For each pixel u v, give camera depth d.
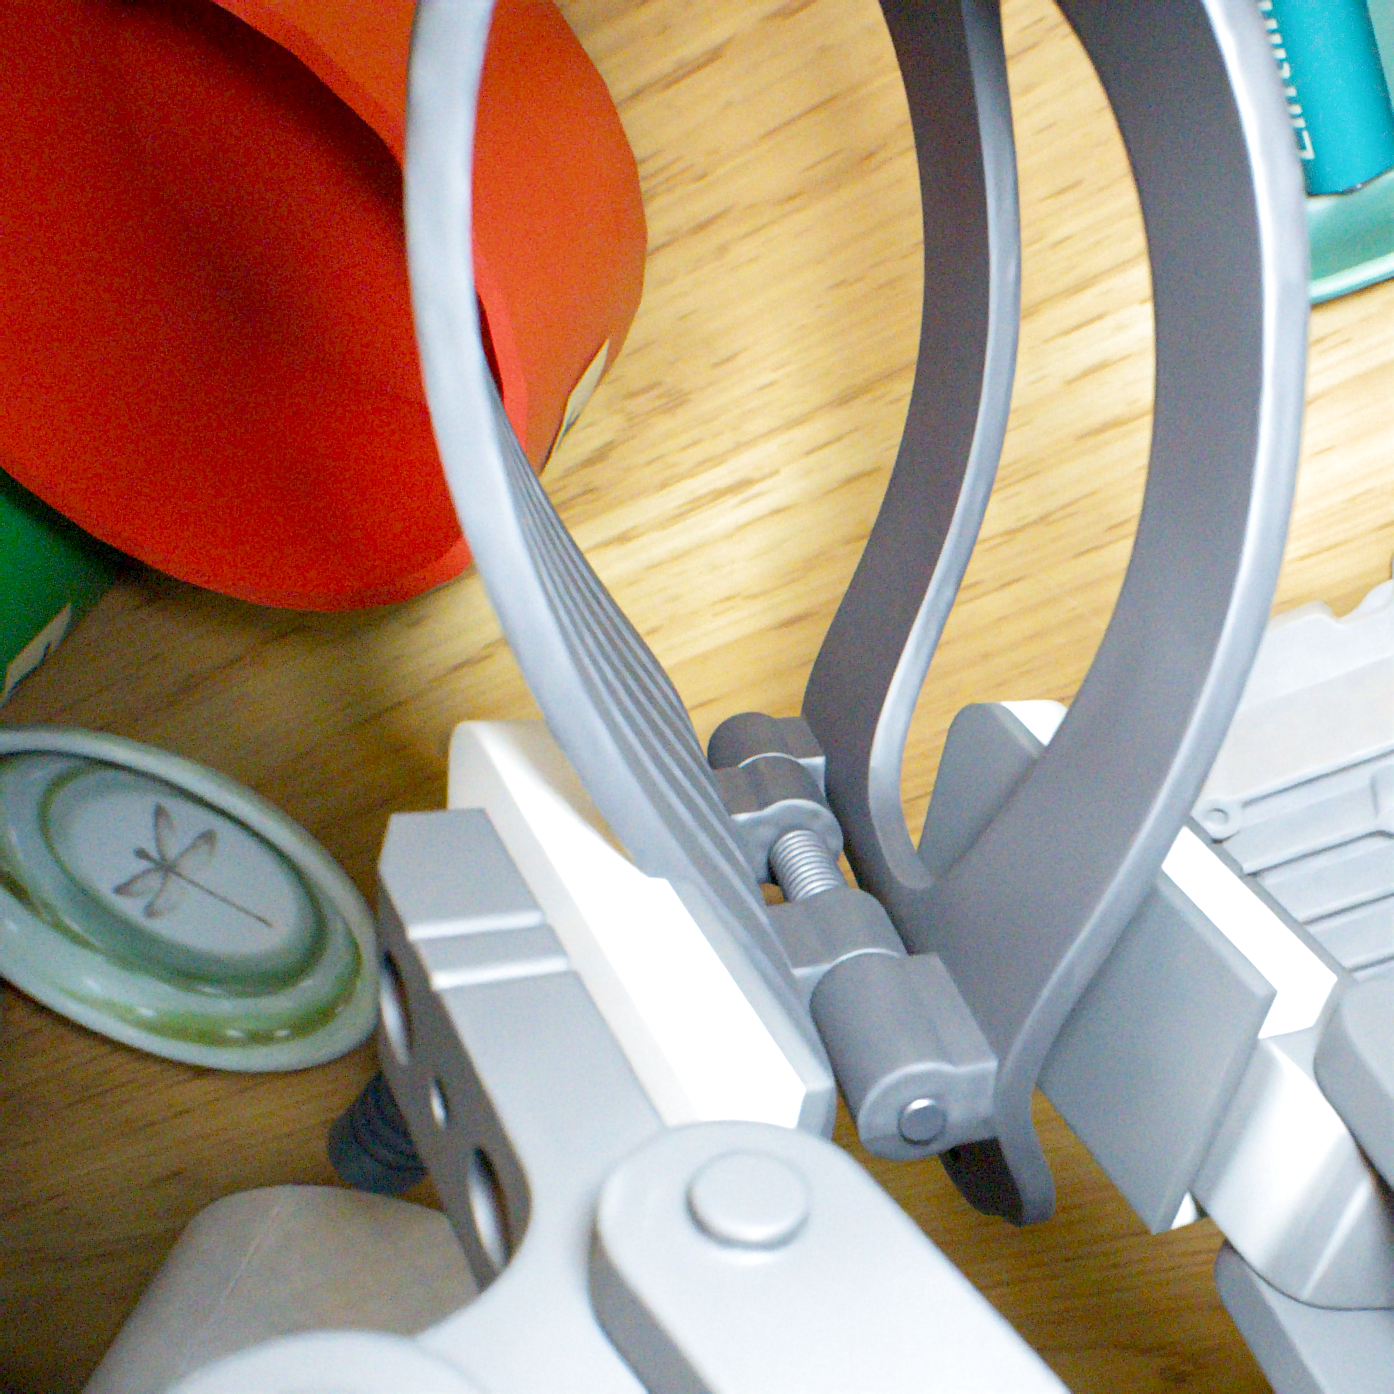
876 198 0.234
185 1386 0.051
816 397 0.257
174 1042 0.354
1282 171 0.071
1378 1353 0.098
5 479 0.244
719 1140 0.068
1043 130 0.226
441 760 0.317
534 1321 0.063
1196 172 0.076
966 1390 0.061
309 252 0.240
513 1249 0.073
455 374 0.067
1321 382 0.250
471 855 0.085
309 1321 0.397
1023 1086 0.095
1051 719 0.111
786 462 0.265
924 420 0.126
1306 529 0.269
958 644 0.290
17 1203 0.442
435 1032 0.078
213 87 0.224
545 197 0.200
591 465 0.268
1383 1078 0.088
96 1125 0.413
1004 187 0.107
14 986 0.374
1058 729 0.096
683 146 0.230
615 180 0.220
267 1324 0.394
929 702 0.299
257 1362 0.053
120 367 0.223
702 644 0.293
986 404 0.114
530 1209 0.069
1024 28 0.216
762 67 0.222
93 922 0.343
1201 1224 0.417
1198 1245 0.424
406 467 0.243
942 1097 0.093
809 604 0.285
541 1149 0.070
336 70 0.170
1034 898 0.094
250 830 0.321
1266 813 0.287
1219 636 0.081
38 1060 0.394
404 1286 0.414
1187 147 0.076
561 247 0.203
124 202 0.228
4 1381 0.519
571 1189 0.069
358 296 0.245
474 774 0.089
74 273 0.219
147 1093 0.402
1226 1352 0.463
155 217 0.233
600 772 0.077
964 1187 0.136
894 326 0.247
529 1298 0.064
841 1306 0.063
